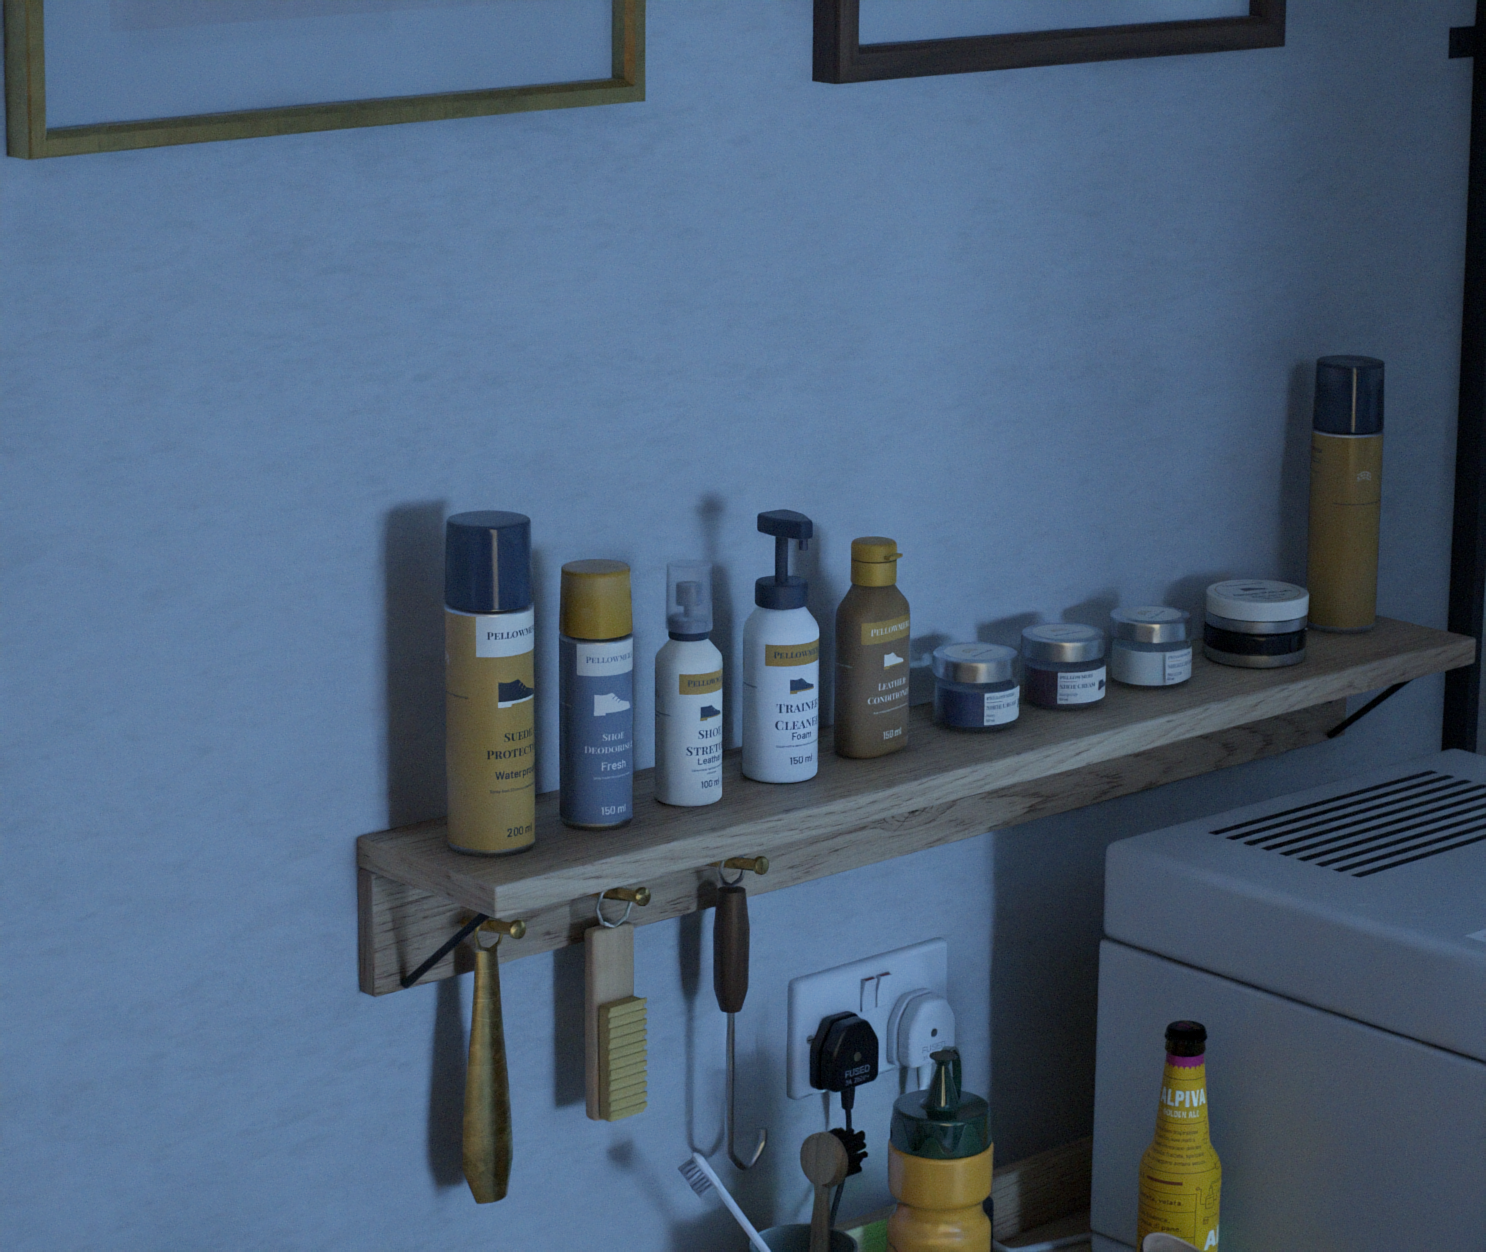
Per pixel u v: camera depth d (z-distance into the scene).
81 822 2.254
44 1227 2.286
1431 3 2.952
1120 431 2.798
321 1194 2.425
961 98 2.631
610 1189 2.593
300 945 2.379
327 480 2.330
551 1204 2.559
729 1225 2.675
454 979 2.468
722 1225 2.671
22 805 2.224
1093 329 2.760
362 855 2.392
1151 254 2.787
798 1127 2.704
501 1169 2.464
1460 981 2.470
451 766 2.351
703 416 2.525
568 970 2.532
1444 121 2.987
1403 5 2.929
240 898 2.342
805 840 2.635
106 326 2.204
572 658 2.386
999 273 2.686
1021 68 2.664
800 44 2.523
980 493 2.712
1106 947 2.702
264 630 2.318
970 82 2.634
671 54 2.451
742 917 2.558
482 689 2.328
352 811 2.388
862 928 2.711
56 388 2.189
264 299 2.275
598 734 2.393
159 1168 2.336
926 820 2.711
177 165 2.217
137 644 2.258
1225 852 2.667
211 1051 2.347
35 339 2.174
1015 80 2.662
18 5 2.108
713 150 2.489
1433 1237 2.518
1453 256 3.024
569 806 2.410
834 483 2.615
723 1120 2.653
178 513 2.261
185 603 2.276
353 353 2.326
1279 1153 2.609
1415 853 2.668
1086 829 2.851
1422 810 2.768
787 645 2.489
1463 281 3.039
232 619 2.301
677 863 2.393
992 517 2.725
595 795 2.402
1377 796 2.800
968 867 2.773
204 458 2.267
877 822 2.679
